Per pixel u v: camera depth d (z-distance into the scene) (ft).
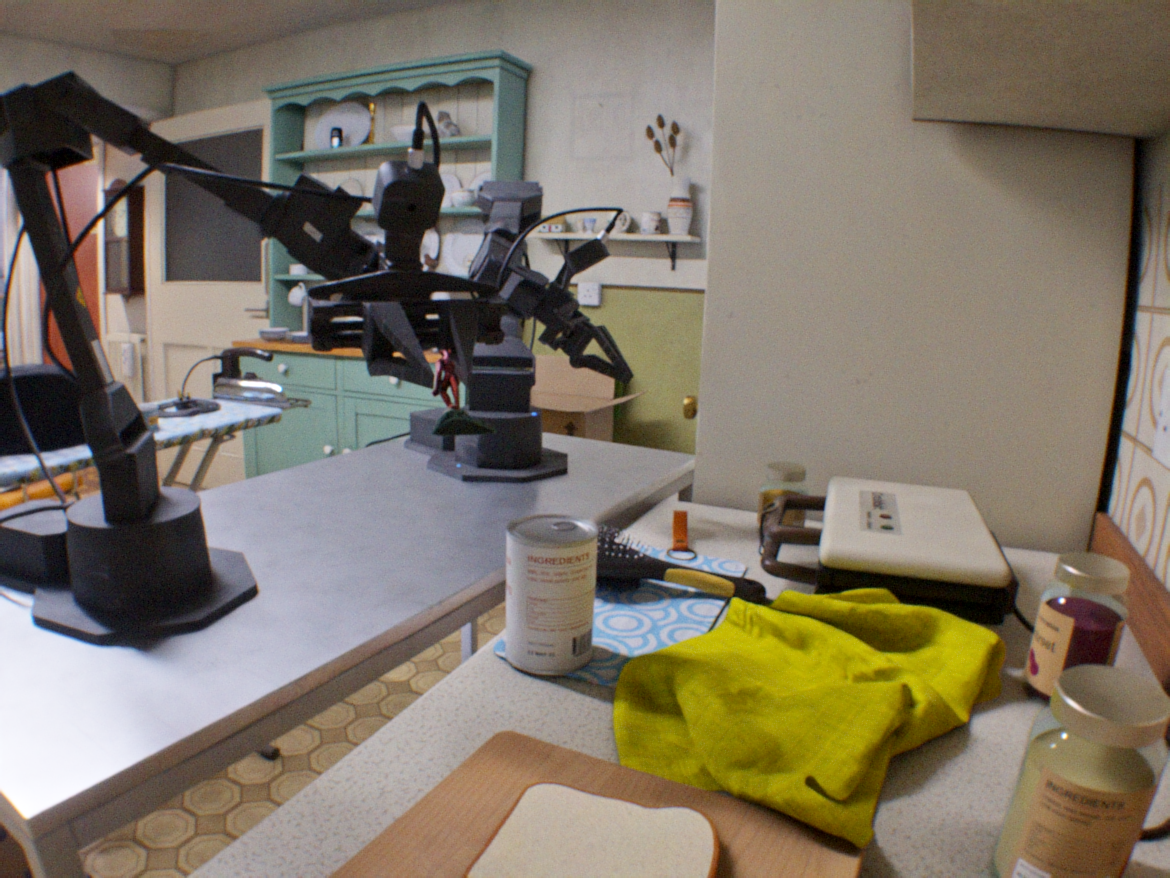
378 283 1.834
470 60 9.251
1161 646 1.857
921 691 1.674
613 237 9.343
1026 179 2.737
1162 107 2.010
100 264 14.157
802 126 3.059
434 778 1.515
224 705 1.580
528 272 3.098
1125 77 1.806
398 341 1.655
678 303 9.642
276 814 1.352
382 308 1.701
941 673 1.864
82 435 4.353
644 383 10.017
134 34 10.447
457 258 10.567
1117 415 2.861
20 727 1.370
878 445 3.176
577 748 1.648
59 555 2.053
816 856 1.215
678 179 8.992
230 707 1.575
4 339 2.157
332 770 1.511
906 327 3.044
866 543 2.170
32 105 1.617
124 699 1.546
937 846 1.299
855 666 1.875
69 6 8.760
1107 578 1.658
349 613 2.089
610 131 9.573
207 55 12.136
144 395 14.039
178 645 1.821
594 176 9.772
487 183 3.877
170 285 12.662
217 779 5.552
